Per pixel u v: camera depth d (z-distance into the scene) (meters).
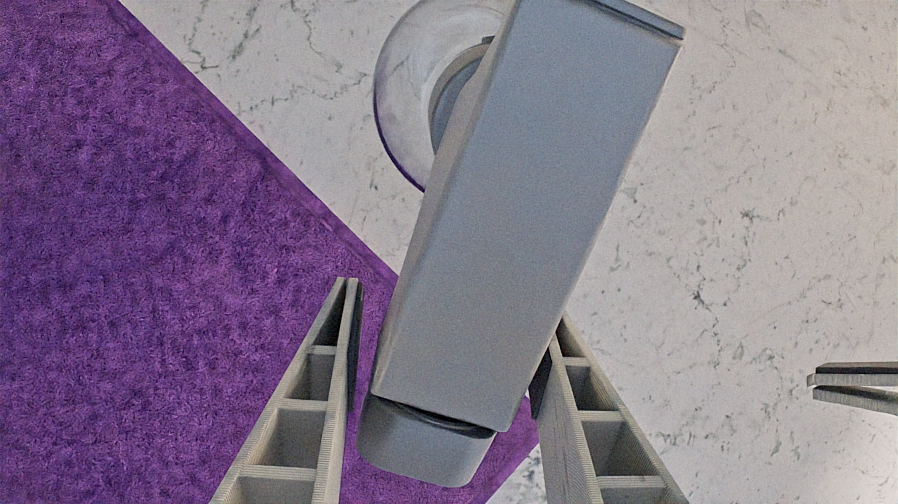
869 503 0.465
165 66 0.393
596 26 0.085
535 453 0.420
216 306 0.388
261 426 0.086
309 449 0.096
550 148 0.090
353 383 0.108
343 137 0.414
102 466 0.367
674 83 0.460
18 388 0.361
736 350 0.452
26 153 0.373
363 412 0.111
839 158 0.483
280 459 0.096
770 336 0.458
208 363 0.384
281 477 0.080
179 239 0.387
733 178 0.462
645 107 0.089
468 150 0.090
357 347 0.114
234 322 0.389
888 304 0.481
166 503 0.372
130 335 0.377
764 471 0.449
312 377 0.105
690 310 0.448
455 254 0.095
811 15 0.490
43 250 0.371
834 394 0.092
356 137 0.415
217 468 0.380
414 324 0.099
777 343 0.459
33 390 0.363
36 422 0.362
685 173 0.455
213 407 0.382
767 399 0.454
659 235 0.448
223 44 0.405
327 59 0.416
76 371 0.369
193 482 0.376
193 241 0.388
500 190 0.092
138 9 0.396
